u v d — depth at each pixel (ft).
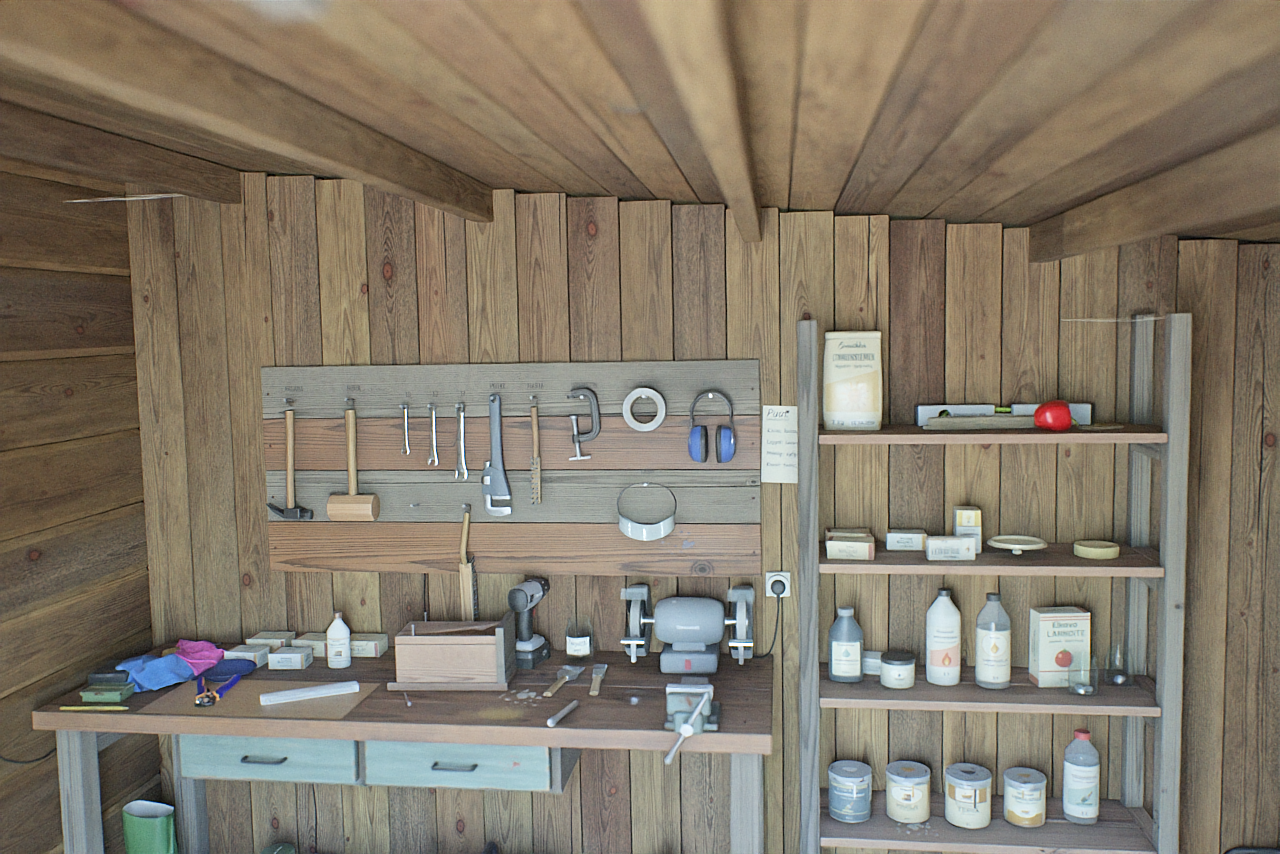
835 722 9.951
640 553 9.895
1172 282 9.139
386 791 10.519
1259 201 4.810
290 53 4.942
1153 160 5.819
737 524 9.752
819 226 9.486
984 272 9.336
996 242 9.300
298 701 8.805
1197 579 9.330
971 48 3.912
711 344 9.706
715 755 10.045
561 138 6.742
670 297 9.717
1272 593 9.258
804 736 8.891
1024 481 9.449
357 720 8.362
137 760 10.470
